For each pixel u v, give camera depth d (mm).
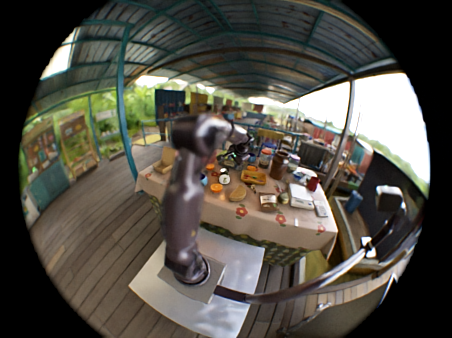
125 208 1341
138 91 8310
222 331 158
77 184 1439
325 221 503
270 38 1180
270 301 111
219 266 330
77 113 1243
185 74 3576
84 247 545
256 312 475
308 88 3271
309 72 1952
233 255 512
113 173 2075
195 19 778
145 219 1270
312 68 1658
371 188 1023
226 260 486
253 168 954
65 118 876
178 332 246
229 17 779
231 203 654
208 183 804
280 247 665
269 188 786
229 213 627
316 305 357
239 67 3324
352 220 1171
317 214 552
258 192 746
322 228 466
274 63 2258
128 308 280
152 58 1724
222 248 546
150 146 3665
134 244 928
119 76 746
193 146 160
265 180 826
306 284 100
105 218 1075
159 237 1098
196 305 268
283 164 796
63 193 997
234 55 2344
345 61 656
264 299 122
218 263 340
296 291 98
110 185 1705
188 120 161
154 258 434
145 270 361
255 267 448
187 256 192
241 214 600
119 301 294
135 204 1451
